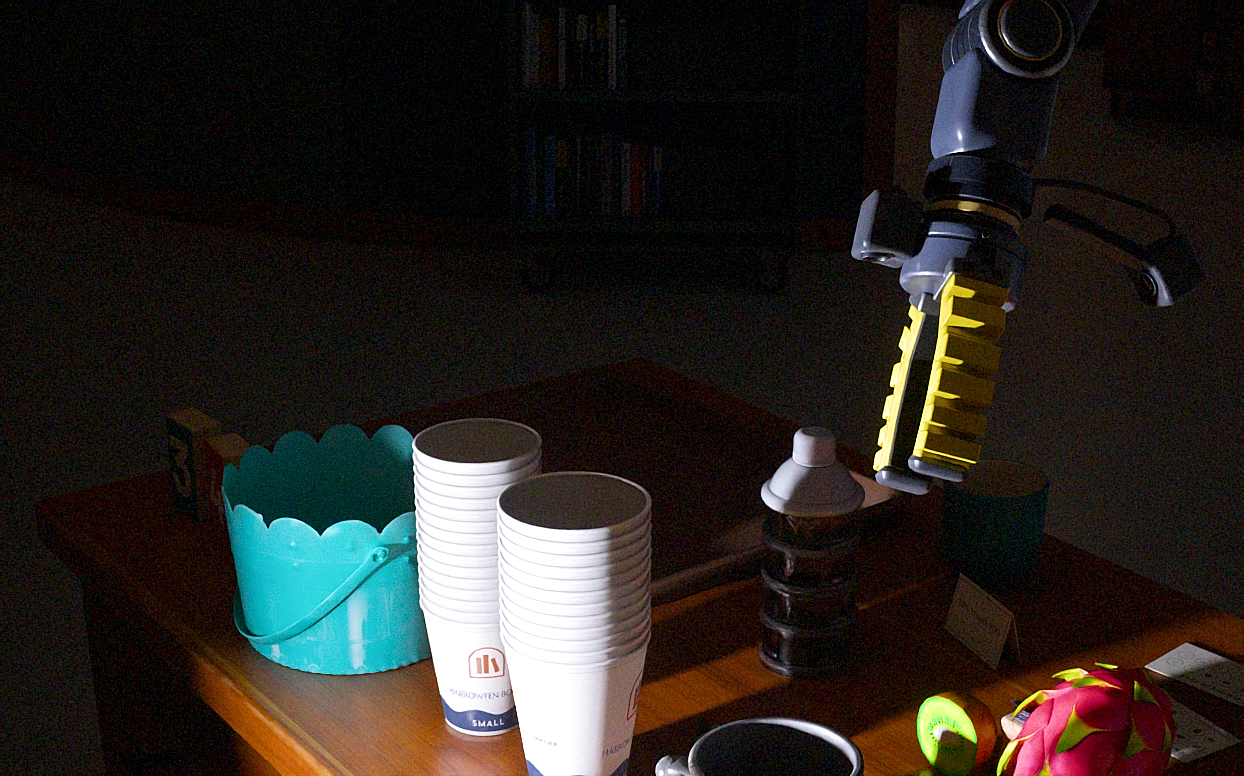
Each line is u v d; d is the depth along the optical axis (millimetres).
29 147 6685
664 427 1831
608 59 5329
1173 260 797
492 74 5666
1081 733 1132
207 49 5948
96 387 4678
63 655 3340
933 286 780
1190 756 1249
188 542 1583
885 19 5617
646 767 1250
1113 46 7674
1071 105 8037
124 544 1578
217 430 1611
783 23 5590
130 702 1648
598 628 1143
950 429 742
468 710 1278
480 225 5823
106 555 1557
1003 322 747
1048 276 5594
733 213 5606
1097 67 8928
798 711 1320
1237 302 5362
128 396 4617
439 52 5674
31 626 3445
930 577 1523
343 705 1326
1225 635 1419
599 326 5134
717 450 1775
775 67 5490
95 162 6393
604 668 1156
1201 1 8245
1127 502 4001
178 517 1632
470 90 5694
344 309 5280
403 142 5796
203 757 1520
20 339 5039
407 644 1373
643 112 5662
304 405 4559
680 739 1284
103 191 6393
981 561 1476
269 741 1309
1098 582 1511
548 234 5466
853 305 5315
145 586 1502
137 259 5771
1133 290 5466
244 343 5002
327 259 5756
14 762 2986
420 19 5654
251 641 1406
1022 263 774
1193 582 3627
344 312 5254
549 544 1124
